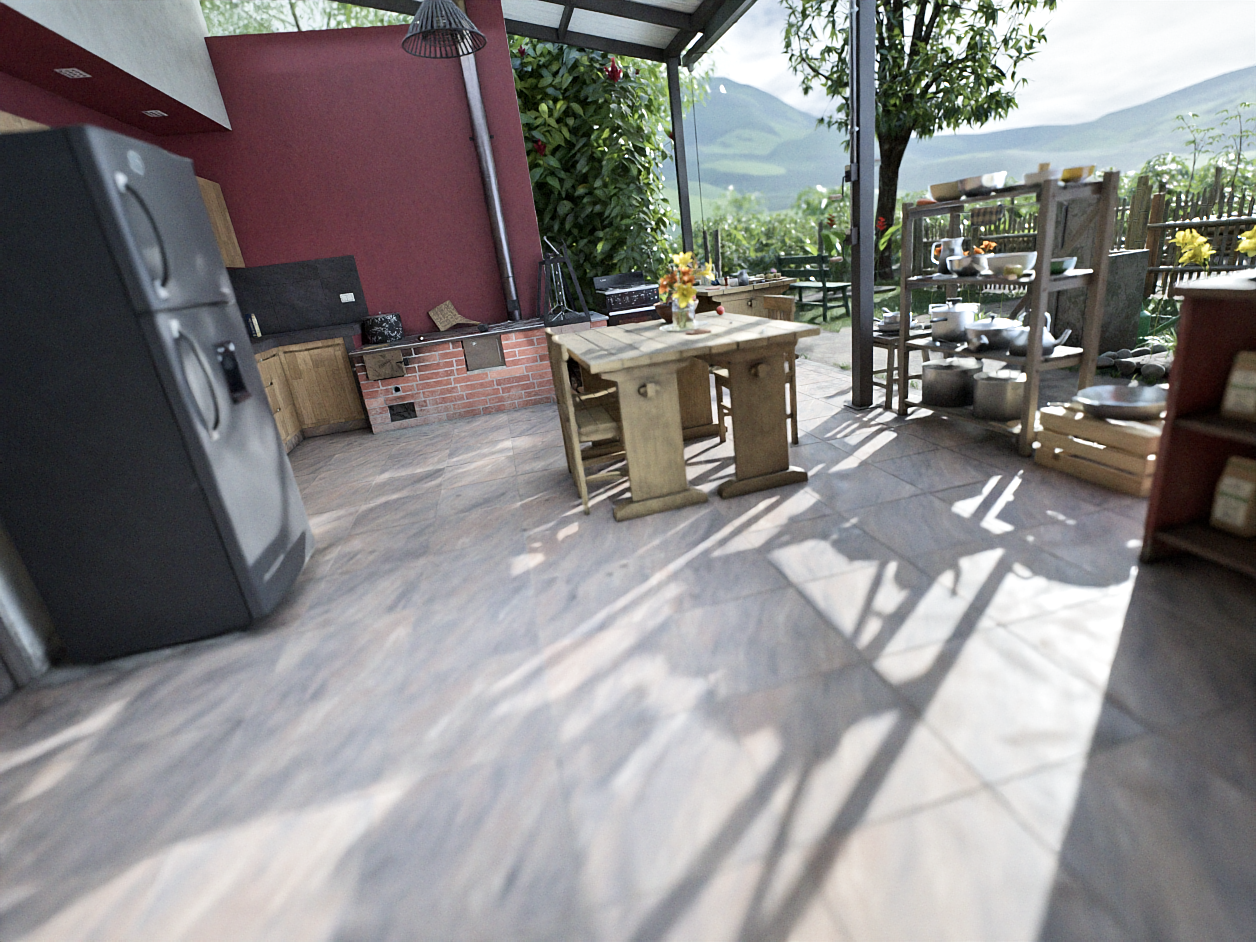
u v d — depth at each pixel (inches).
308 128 204.12
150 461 80.86
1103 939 39.76
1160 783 49.60
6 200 69.62
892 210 446.87
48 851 57.30
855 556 89.54
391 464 166.81
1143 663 62.29
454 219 221.93
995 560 83.82
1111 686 59.94
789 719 61.18
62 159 69.64
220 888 51.36
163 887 52.14
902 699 61.90
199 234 90.51
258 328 214.05
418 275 224.77
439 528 119.63
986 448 123.04
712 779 55.51
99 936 48.70
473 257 227.10
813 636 73.18
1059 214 176.73
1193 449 74.52
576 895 47.02
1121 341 178.50
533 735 63.57
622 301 220.65
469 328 226.75
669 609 82.56
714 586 86.64
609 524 111.28
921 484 110.53
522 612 86.56
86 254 72.74
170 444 80.79
